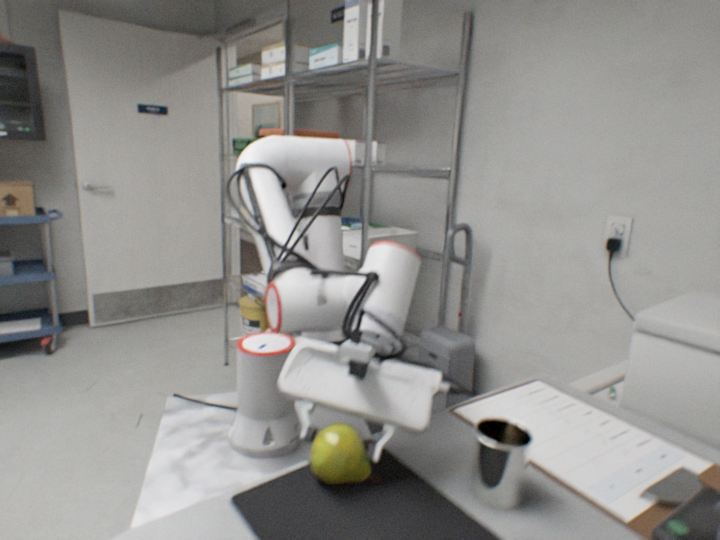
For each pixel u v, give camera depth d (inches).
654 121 51.55
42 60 122.49
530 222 64.67
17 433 87.71
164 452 37.94
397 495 23.24
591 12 55.72
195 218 148.00
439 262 79.17
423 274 82.57
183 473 35.63
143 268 141.91
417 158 80.88
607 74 54.91
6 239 126.00
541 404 32.43
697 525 19.38
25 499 72.06
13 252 119.35
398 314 25.76
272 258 29.98
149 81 132.64
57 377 108.40
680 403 32.84
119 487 74.98
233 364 118.07
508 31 64.57
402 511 22.23
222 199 108.04
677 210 50.64
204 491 33.89
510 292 68.42
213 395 46.77
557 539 21.28
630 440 28.81
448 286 78.08
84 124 125.70
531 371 66.98
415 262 27.34
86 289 139.03
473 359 70.97
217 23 143.48
